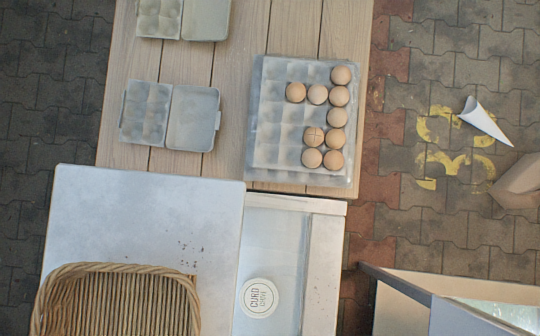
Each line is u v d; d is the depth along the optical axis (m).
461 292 1.721
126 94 1.082
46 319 0.652
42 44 2.007
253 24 1.141
